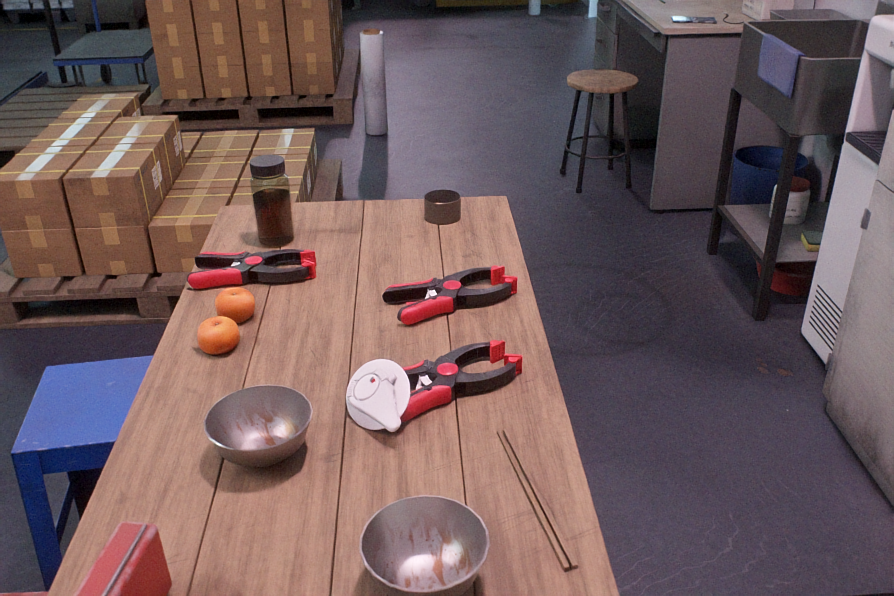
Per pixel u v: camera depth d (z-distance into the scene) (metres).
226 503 0.993
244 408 1.099
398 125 4.473
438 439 1.090
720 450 2.169
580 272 3.018
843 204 2.318
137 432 1.111
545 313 2.776
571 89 5.010
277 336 1.312
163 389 1.194
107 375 1.715
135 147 2.820
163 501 0.998
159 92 4.596
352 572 0.900
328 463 1.053
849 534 1.908
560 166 3.922
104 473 1.042
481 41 6.099
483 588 0.879
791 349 2.569
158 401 1.170
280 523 0.964
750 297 2.847
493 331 1.316
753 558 1.852
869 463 2.084
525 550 0.924
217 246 1.591
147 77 5.398
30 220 2.648
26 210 2.631
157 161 2.846
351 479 1.027
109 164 2.683
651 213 3.451
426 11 7.064
